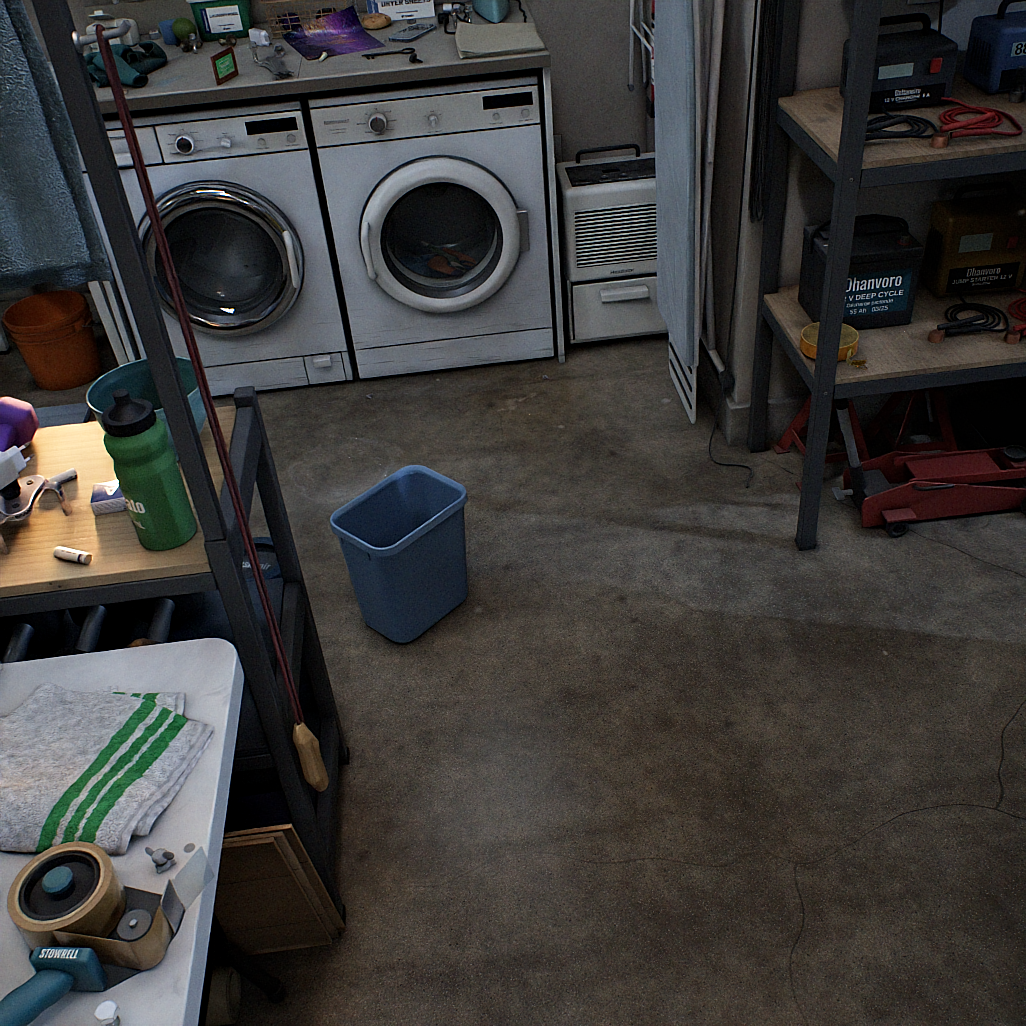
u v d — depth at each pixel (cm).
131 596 136.7
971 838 189.0
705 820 195.8
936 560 246.8
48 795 112.5
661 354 330.3
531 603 245.3
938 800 195.6
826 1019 165.8
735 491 272.9
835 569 246.9
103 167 104.8
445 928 182.6
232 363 321.1
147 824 111.0
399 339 321.8
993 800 194.8
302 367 324.3
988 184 239.7
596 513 270.0
